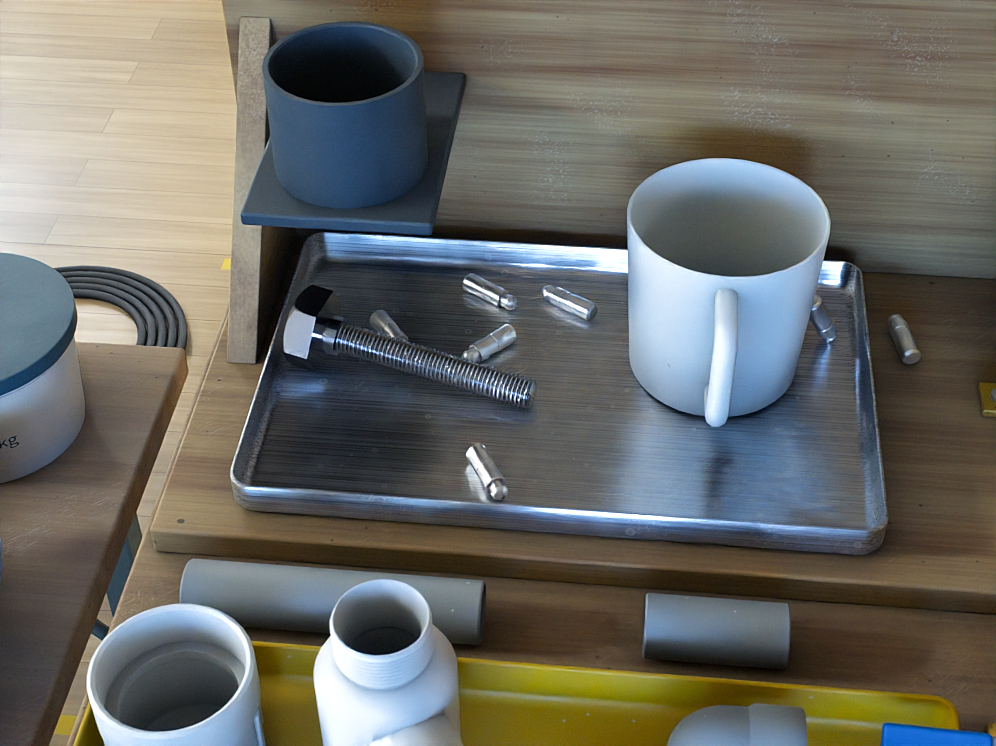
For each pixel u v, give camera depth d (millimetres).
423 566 809
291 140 783
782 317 818
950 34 850
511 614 792
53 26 2813
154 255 2313
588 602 797
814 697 725
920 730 689
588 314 922
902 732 689
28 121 2583
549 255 958
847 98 884
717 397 797
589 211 956
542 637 781
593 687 738
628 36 872
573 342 916
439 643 657
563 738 733
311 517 818
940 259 952
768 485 829
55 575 917
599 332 923
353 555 809
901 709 725
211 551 819
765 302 803
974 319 932
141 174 2468
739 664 755
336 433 861
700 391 850
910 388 887
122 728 651
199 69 2700
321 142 775
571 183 943
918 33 852
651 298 826
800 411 871
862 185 922
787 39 862
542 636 781
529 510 794
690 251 904
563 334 922
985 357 906
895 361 904
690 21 861
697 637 748
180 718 738
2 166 2487
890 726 690
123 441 1000
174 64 2713
